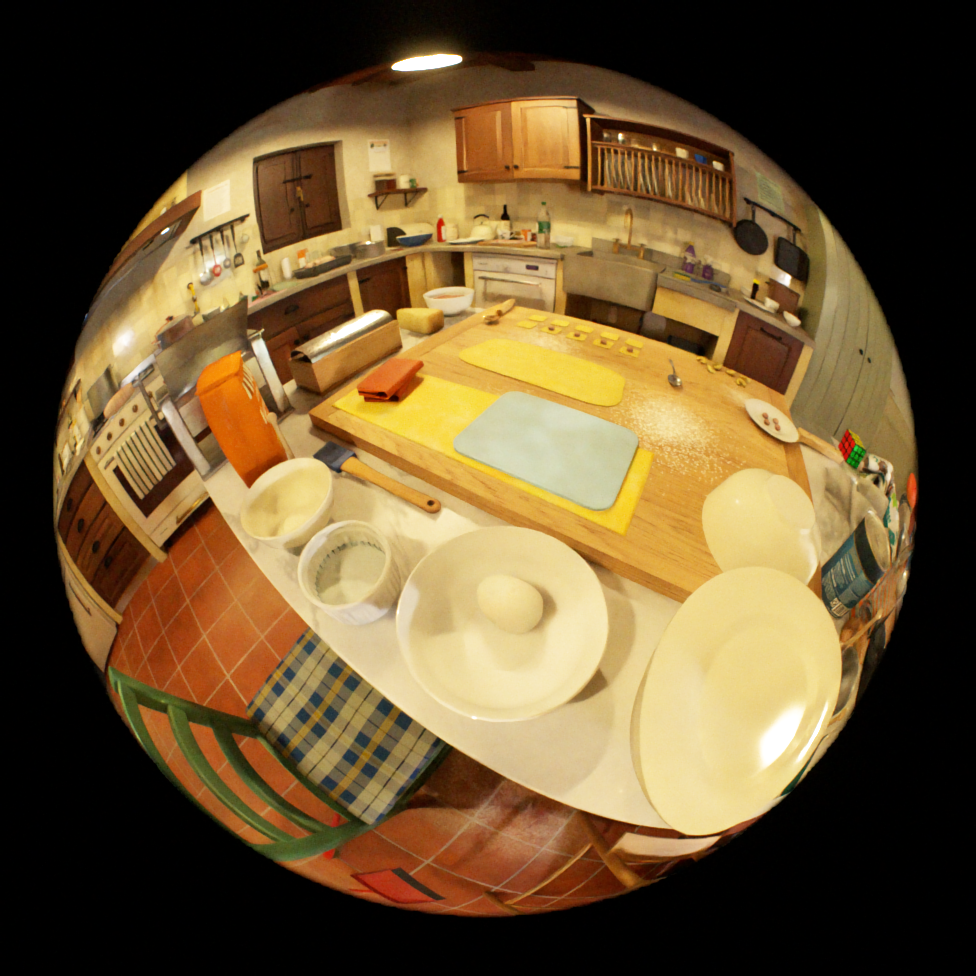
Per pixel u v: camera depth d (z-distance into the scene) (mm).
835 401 1087
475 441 388
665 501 322
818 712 85
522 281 1747
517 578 256
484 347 582
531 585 274
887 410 781
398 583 288
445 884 383
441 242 2114
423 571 245
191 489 1304
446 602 263
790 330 1009
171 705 248
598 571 298
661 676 141
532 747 193
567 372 509
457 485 350
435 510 347
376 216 2051
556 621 252
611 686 222
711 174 921
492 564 281
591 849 482
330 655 567
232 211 1075
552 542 255
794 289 1132
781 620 152
